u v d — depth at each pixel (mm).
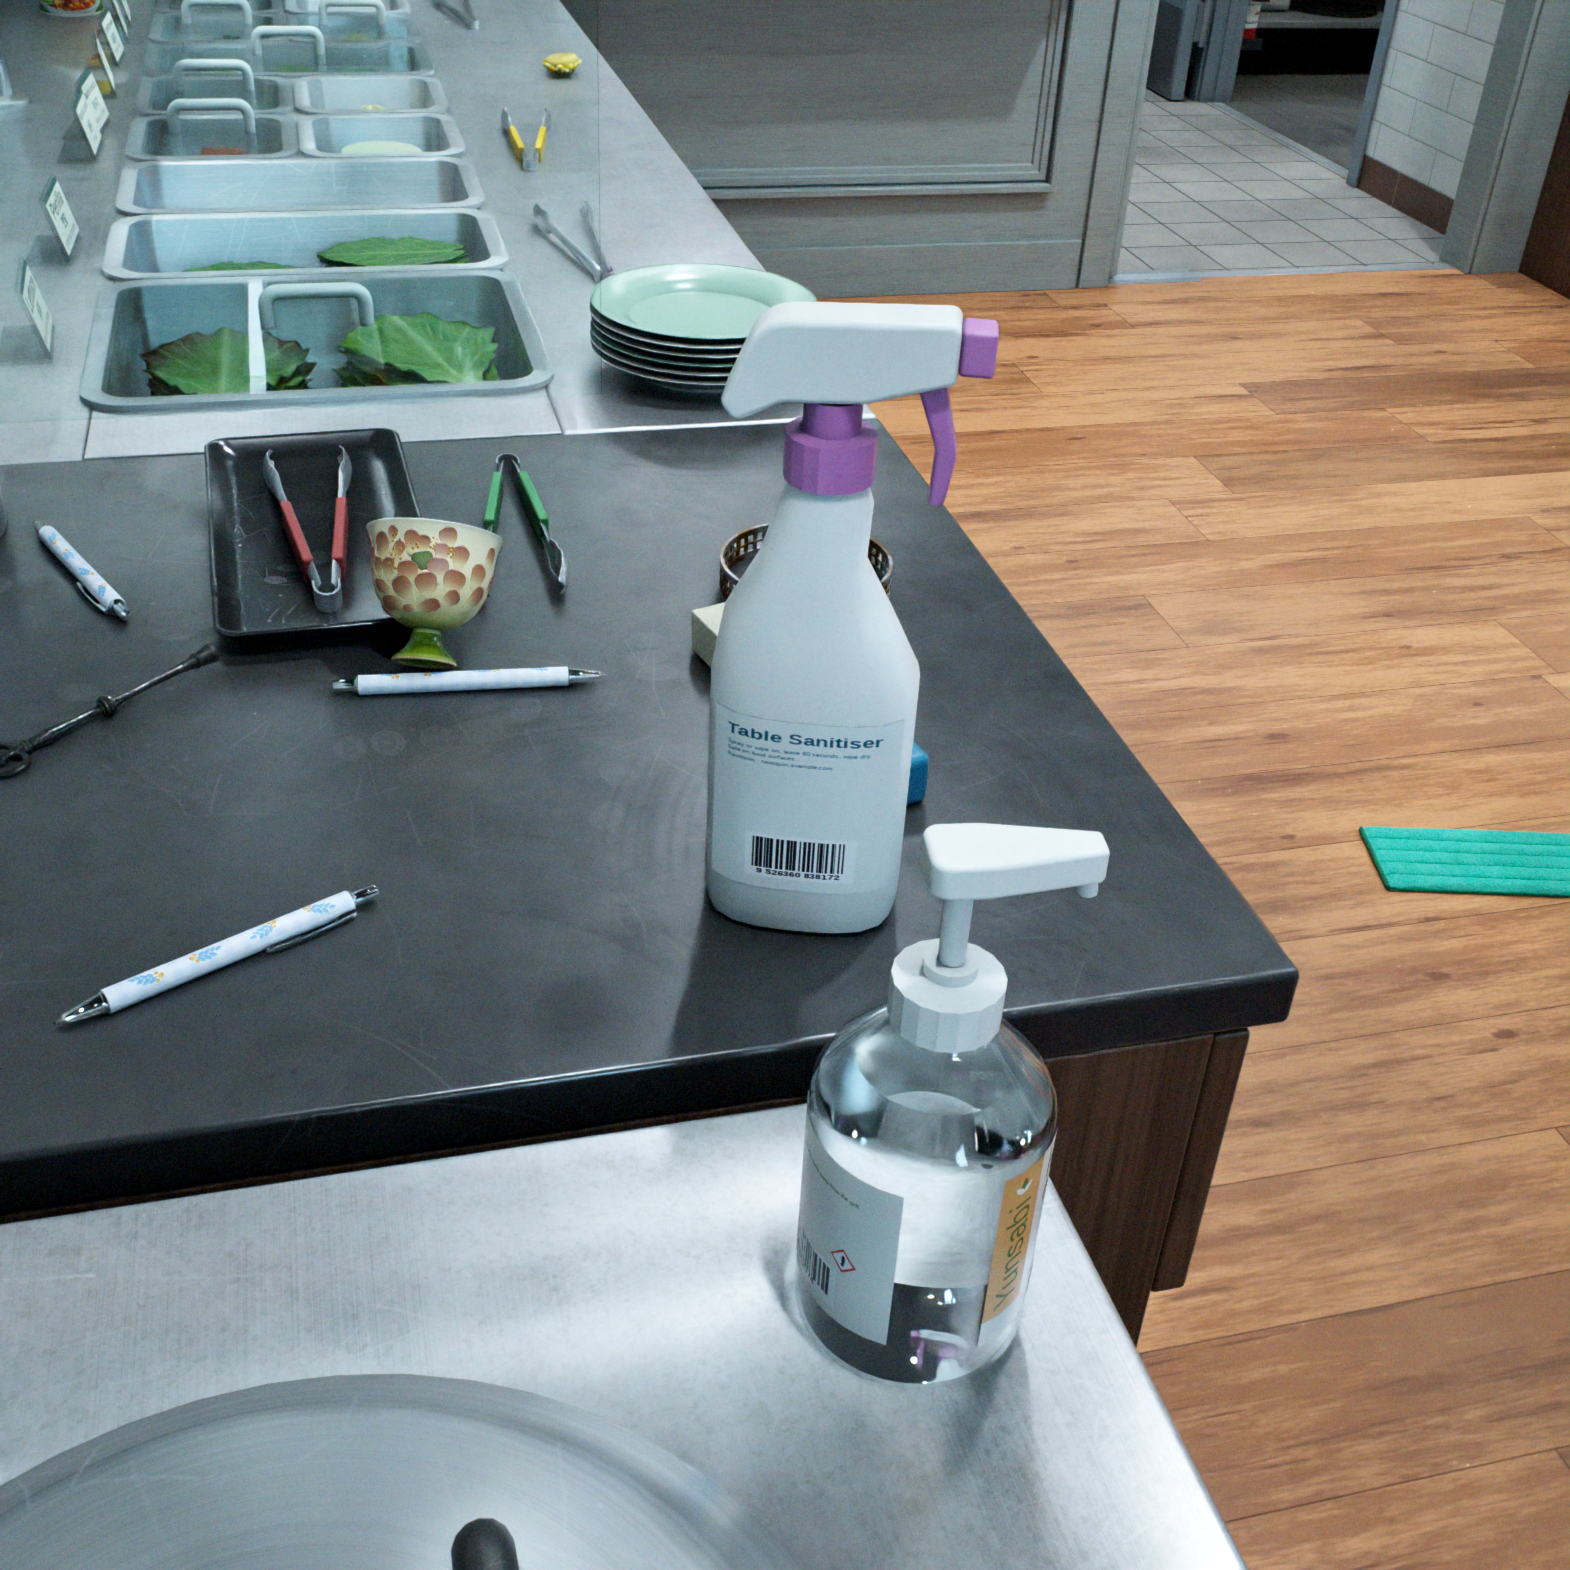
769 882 725
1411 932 2208
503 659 923
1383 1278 1737
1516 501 3353
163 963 707
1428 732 2619
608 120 1894
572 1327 568
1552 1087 1982
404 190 1718
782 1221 610
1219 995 734
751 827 711
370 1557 406
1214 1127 787
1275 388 3796
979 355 615
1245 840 2359
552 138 1819
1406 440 3584
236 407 1185
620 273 1300
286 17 2258
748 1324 573
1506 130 4372
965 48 3915
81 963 704
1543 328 4229
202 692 880
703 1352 562
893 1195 504
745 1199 618
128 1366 547
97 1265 579
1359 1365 1647
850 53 3856
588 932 737
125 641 918
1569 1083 1989
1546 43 4257
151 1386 541
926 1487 526
